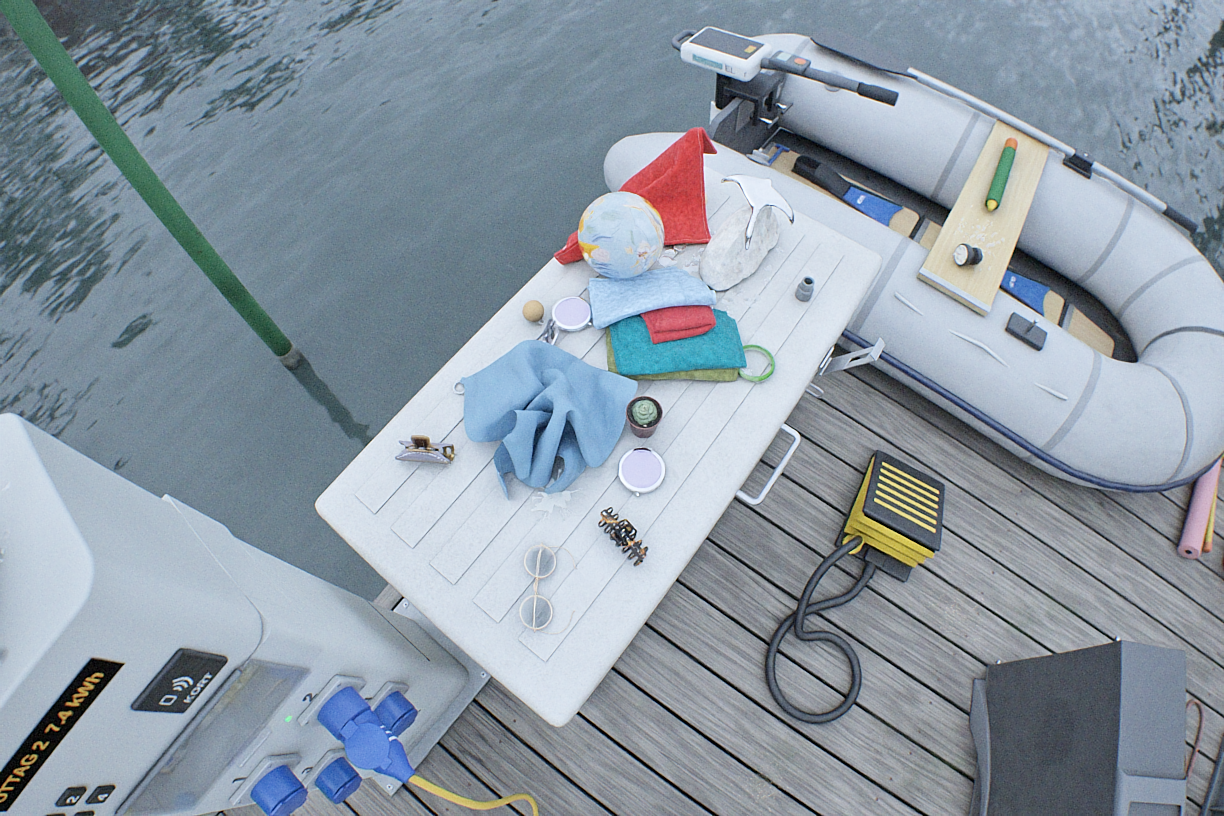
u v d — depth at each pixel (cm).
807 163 196.6
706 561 137.7
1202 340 121.8
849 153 190.8
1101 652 84.0
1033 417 124.9
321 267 244.9
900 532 137.0
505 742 119.8
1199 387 114.5
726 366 93.6
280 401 214.0
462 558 83.6
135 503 47.2
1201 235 245.5
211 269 167.1
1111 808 68.2
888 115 172.1
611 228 93.4
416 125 288.9
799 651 126.8
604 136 277.3
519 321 102.6
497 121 286.6
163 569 40.9
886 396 157.5
